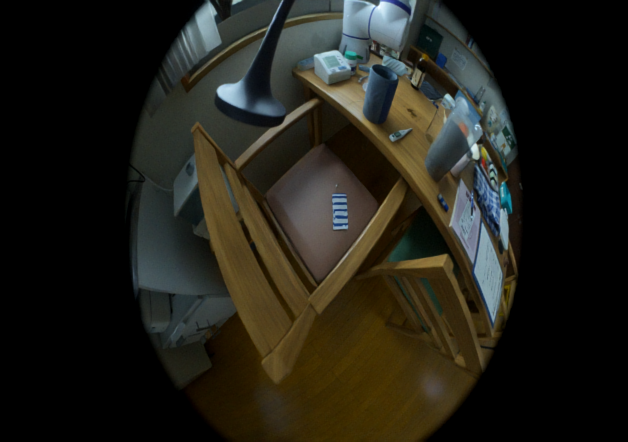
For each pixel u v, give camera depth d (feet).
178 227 1.314
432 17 1.776
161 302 0.894
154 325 0.640
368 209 1.964
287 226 1.889
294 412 1.943
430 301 0.938
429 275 0.735
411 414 1.678
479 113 2.099
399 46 1.249
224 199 0.751
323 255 1.768
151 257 0.632
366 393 2.123
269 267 0.926
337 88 1.528
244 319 0.408
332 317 2.759
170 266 0.905
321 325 2.703
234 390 1.962
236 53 1.082
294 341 0.504
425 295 0.960
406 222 2.594
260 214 1.426
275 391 2.121
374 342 2.548
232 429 1.382
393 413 1.805
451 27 1.581
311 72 1.689
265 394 2.061
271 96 0.495
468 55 1.691
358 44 1.624
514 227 1.688
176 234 1.219
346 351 2.510
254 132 2.149
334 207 1.933
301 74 1.673
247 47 1.129
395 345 2.483
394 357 2.385
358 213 1.940
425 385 1.959
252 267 0.644
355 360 2.432
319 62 1.431
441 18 1.663
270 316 0.517
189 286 1.111
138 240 0.484
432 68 3.388
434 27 2.173
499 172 2.336
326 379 2.291
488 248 0.869
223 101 0.342
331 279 1.056
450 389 1.656
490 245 0.877
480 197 0.997
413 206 3.559
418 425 1.437
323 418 1.903
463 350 0.530
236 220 0.774
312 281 1.785
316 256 1.764
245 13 0.892
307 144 3.481
